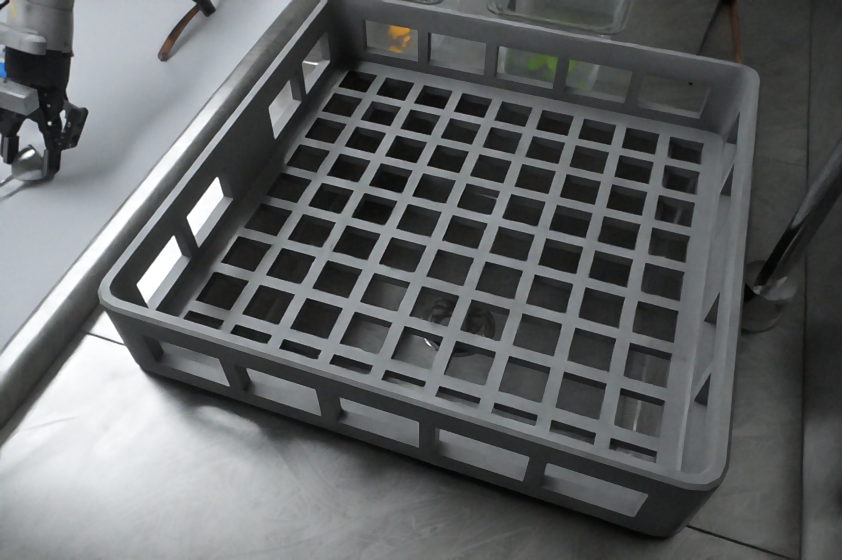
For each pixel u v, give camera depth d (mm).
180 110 1076
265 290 701
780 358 650
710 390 544
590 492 546
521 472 556
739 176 659
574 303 677
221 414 622
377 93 880
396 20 851
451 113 851
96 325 682
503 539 553
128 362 656
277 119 866
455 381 626
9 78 882
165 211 634
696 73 773
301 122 844
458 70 875
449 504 570
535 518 563
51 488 582
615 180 778
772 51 939
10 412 622
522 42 816
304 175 789
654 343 648
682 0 1017
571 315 668
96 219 939
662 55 772
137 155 1015
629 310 671
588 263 707
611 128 841
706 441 514
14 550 552
